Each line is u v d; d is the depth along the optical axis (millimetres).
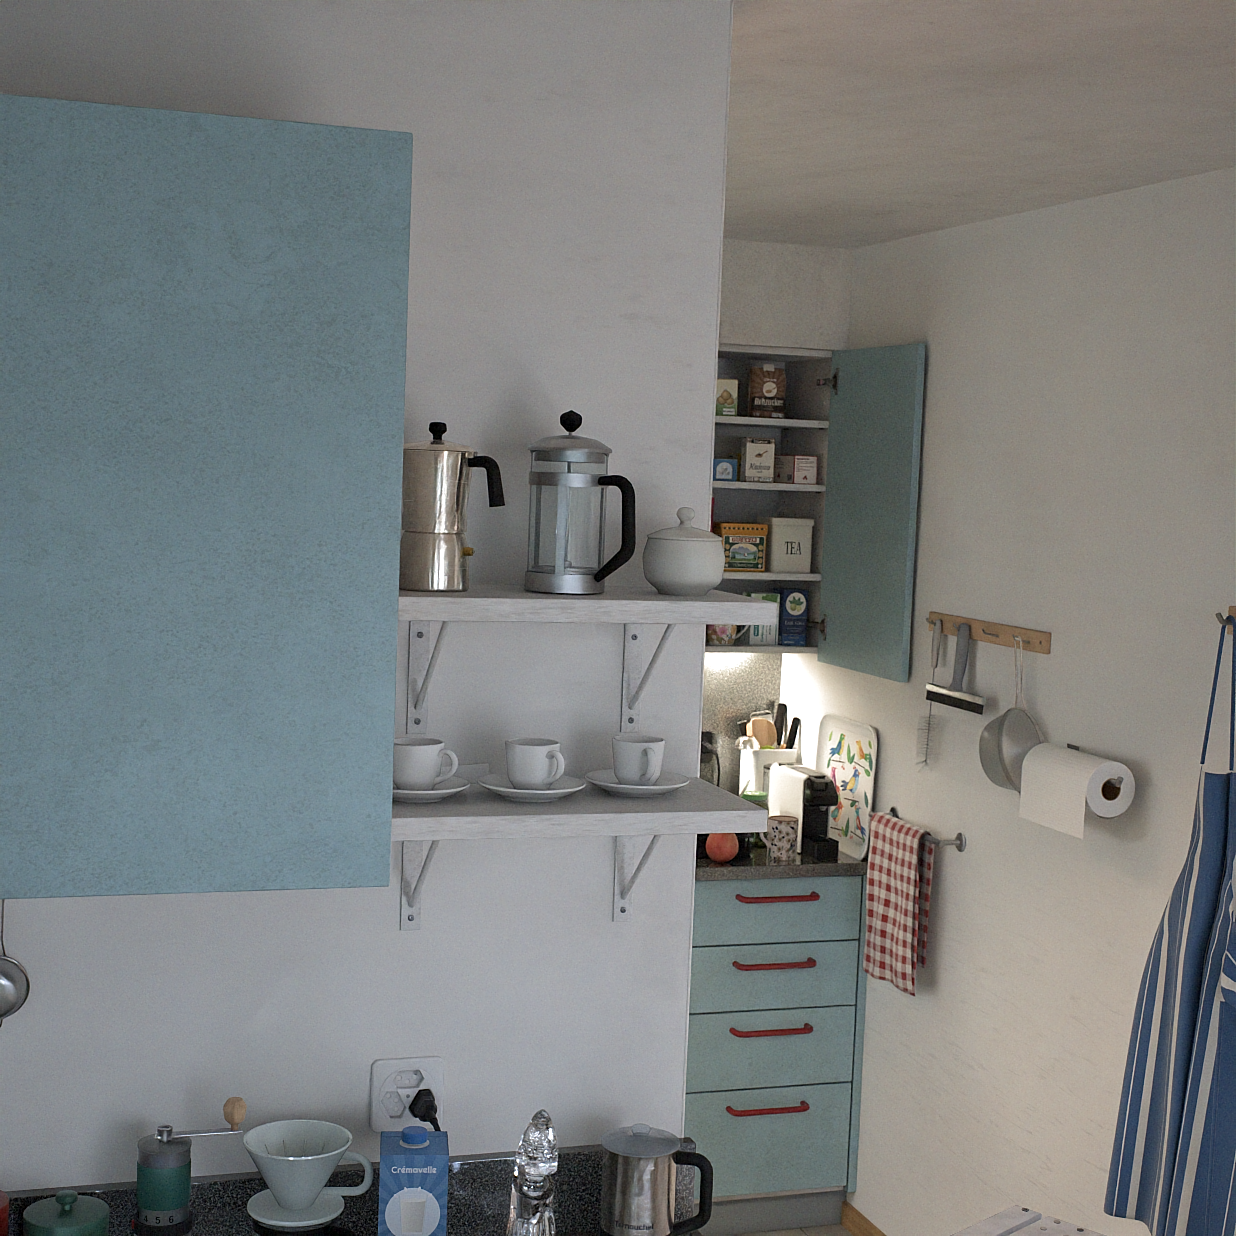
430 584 2030
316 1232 2046
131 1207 2119
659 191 2232
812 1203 4661
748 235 4535
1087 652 3705
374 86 2116
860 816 4617
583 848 2273
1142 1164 3342
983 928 4072
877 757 4562
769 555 4787
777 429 5052
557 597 2029
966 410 4172
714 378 2274
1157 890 3476
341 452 1789
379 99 2119
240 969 2155
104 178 1700
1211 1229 3200
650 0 2208
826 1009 4571
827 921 4551
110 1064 2118
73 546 1719
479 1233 2253
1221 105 2771
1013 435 3981
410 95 2130
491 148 2164
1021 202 3817
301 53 2088
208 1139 2160
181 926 2130
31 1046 2089
